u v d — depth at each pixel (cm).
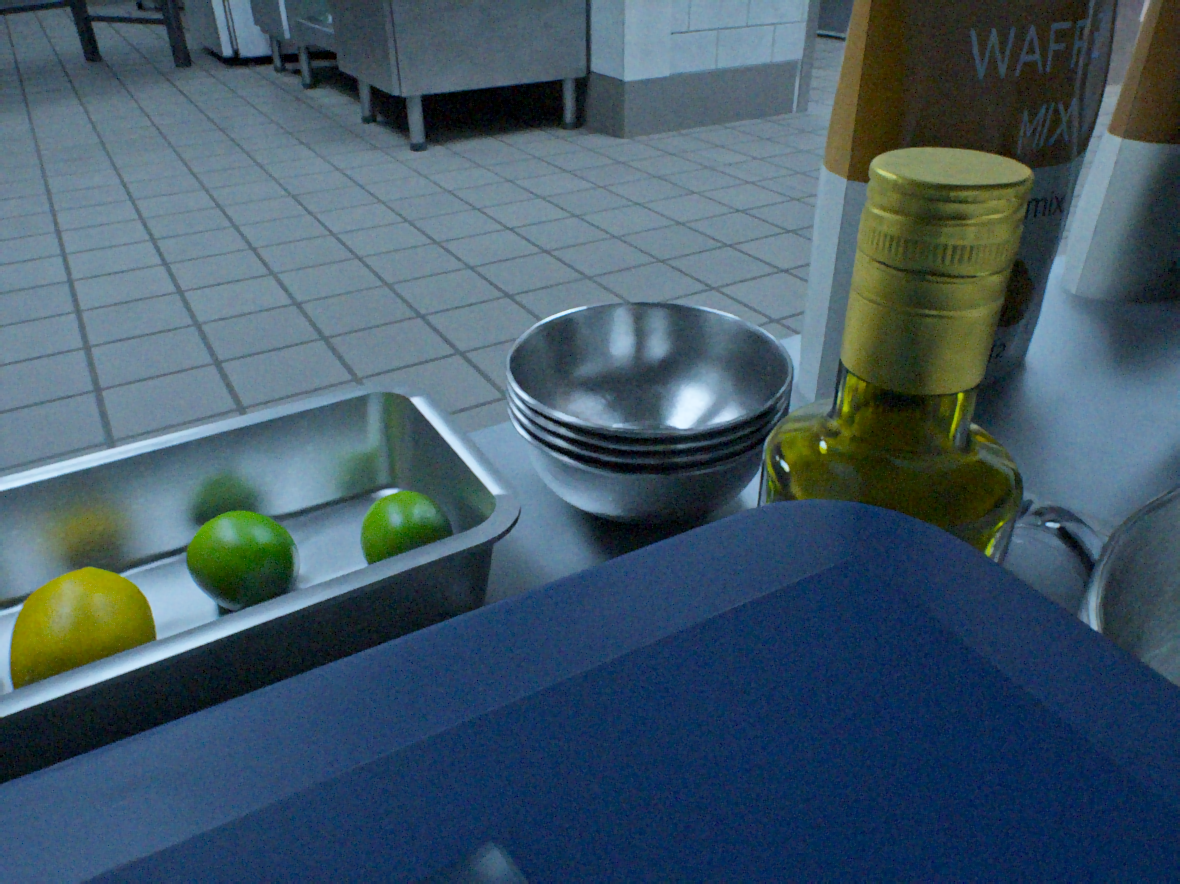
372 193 196.0
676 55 235.7
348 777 11.6
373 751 12.1
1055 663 13.4
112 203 190.3
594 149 228.6
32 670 36.0
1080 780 11.5
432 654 13.7
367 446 52.9
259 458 49.7
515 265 157.1
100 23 465.5
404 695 13.0
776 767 11.7
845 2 388.9
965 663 13.3
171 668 35.7
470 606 43.7
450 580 41.7
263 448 49.7
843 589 14.7
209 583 42.9
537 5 225.4
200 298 144.9
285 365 124.0
